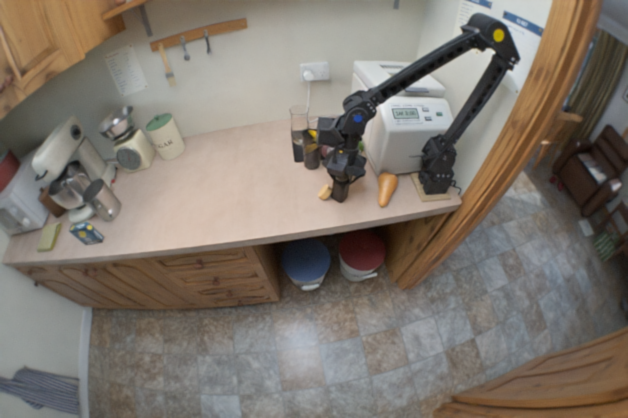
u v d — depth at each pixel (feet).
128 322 4.248
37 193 2.257
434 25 2.208
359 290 4.786
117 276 2.735
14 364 1.416
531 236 5.193
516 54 1.097
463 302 4.392
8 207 1.772
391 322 4.322
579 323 3.281
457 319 4.183
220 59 2.545
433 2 2.028
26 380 1.459
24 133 2.162
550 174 6.780
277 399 3.495
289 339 4.223
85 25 1.163
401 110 2.154
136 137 2.656
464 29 1.226
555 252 4.755
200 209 2.491
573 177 5.601
